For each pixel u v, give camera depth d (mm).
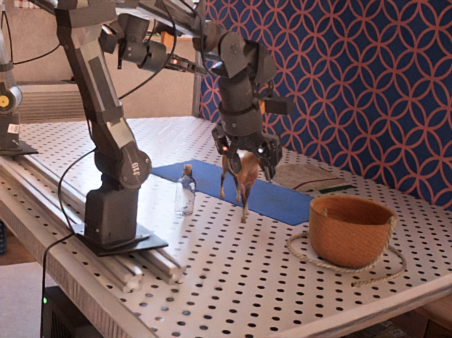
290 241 1049
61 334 1511
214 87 2093
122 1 876
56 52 2825
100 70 904
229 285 902
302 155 1684
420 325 1354
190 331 773
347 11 1486
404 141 1333
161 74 3031
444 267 921
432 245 1019
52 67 2835
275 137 1038
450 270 908
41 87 2674
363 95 1457
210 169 1522
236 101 1023
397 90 1347
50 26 2787
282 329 766
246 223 1160
